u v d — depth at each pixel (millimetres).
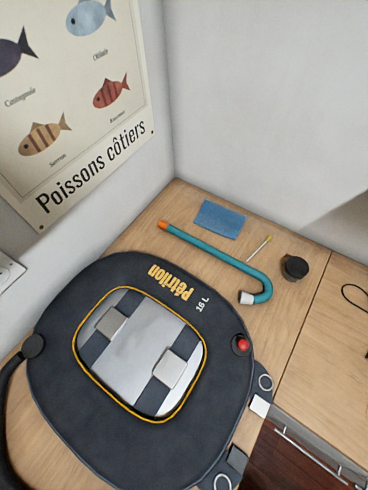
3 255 432
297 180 598
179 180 864
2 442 475
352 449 465
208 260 691
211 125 625
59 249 559
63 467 464
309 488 1047
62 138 429
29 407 516
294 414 496
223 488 438
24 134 373
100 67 426
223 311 577
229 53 476
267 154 593
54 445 481
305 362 545
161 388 516
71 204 521
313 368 539
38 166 416
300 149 536
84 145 476
